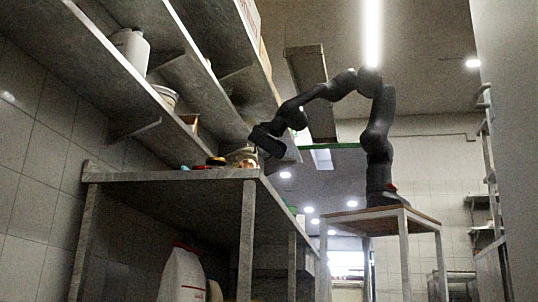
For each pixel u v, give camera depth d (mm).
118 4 1984
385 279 5607
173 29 2140
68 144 1733
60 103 1697
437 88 5586
